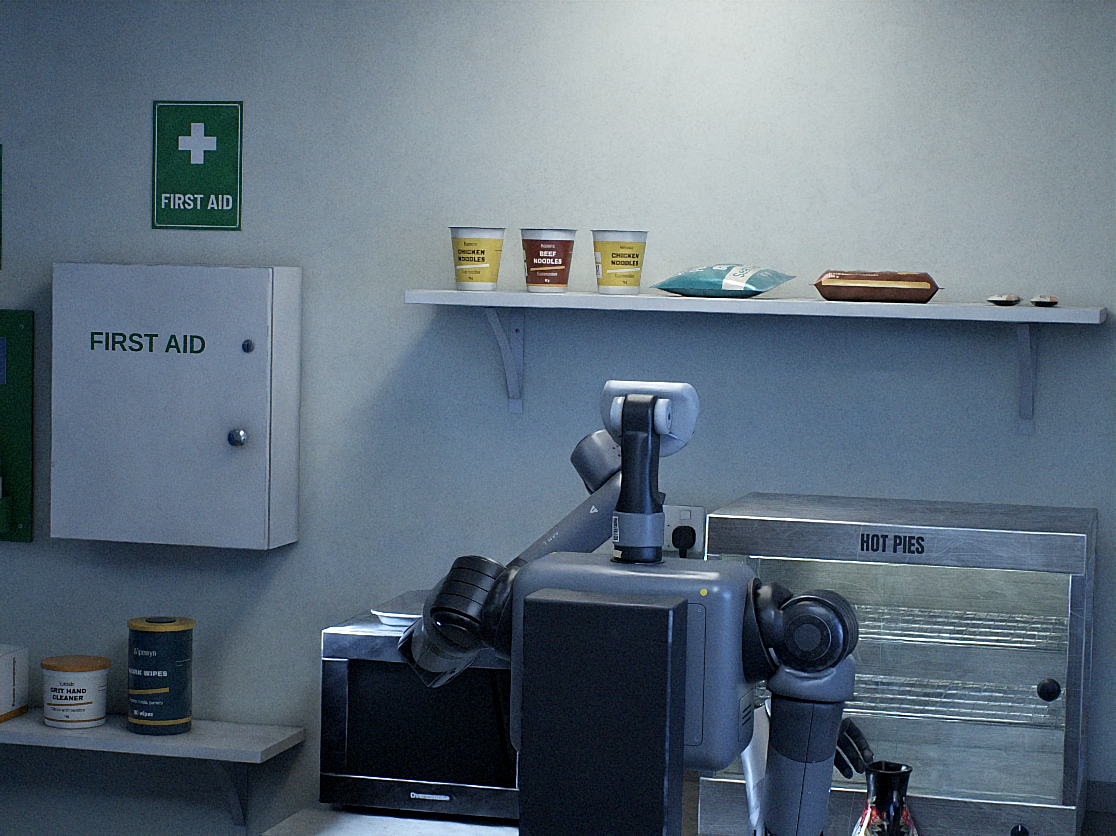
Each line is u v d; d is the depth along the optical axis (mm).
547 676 2926
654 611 2887
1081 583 3580
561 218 4194
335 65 4278
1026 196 3998
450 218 4243
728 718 3000
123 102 4381
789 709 3034
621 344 4181
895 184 4049
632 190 4160
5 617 4501
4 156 4445
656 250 4156
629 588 3012
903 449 4073
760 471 4135
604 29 4155
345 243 4293
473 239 4031
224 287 4182
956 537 3622
